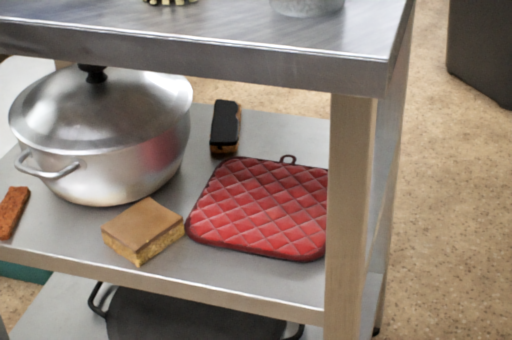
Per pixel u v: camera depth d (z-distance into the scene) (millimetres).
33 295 1437
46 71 1498
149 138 874
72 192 911
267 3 658
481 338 1302
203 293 829
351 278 736
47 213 941
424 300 1383
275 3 641
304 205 914
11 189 973
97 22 640
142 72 949
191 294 837
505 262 1458
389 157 1011
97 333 1131
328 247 720
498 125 1868
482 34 1898
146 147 883
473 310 1357
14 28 661
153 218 876
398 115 1019
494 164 1730
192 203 945
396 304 1378
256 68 606
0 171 1022
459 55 2015
